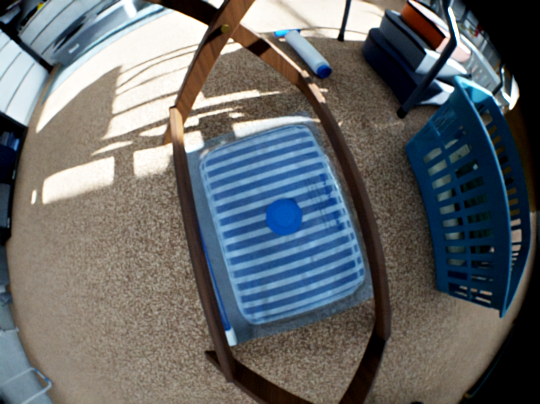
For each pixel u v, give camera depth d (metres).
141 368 0.334
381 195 0.328
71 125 0.546
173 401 0.303
